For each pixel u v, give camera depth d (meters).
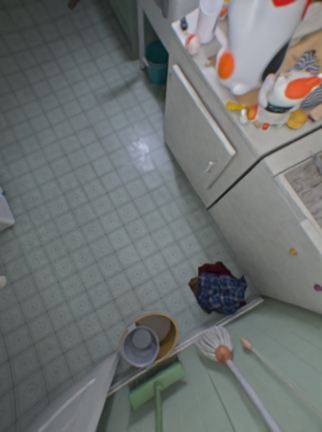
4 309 1.576
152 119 1.900
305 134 0.896
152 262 1.645
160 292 1.601
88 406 1.014
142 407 1.063
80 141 1.855
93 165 1.810
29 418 1.457
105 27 2.097
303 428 0.685
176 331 1.331
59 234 1.689
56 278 1.620
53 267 1.637
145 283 1.614
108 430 1.085
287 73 0.649
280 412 0.729
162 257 1.653
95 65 2.015
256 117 0.799
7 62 2.006
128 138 1.862
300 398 0.740
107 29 2.093
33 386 1.483
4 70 1.990
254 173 0.926
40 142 1.852
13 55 2.021
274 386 0.799
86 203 1.741
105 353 1.517
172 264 1.643
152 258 1.651
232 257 1.655
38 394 1.475
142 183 1.778
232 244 1.569
